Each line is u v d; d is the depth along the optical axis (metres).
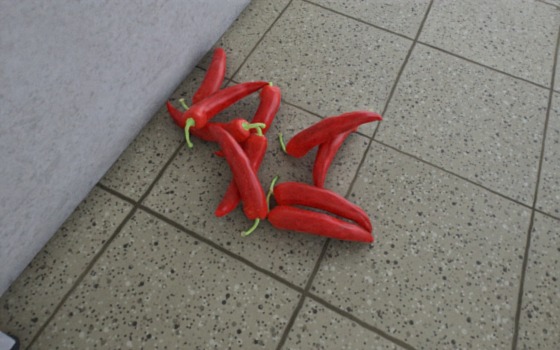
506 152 0.698
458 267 0.583
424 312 0.547
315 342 0.519
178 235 0.583
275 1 0.874
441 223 0.619
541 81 0.795
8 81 0.404
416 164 0.673
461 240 0.606
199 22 0.706
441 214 0.627
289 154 0.646
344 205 0.574
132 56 0.571
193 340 0.511
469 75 0.791
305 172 0.652
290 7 0.866
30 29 0.402
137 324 0.517
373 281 0.565
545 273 0.586
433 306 0.552
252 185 0.567
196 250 0.573
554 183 0.670
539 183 0.668
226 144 0.572
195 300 0.537
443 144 0.698
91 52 0.493
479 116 0.737
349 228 0.557
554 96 0.776
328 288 0.556
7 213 0.476
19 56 0.403
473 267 0.585
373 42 0.824
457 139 0.706
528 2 0.929
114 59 0.538
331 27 0.840
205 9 0.706
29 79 0.426
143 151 0.654
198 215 0.602
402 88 0.762
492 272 0.582
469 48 0.833
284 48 0.799
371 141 0.692
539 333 0.541
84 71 0.496
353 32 0.836
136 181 0.625
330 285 0.559
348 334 0.526
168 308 0.530
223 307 0.535
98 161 0.600
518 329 0.542
